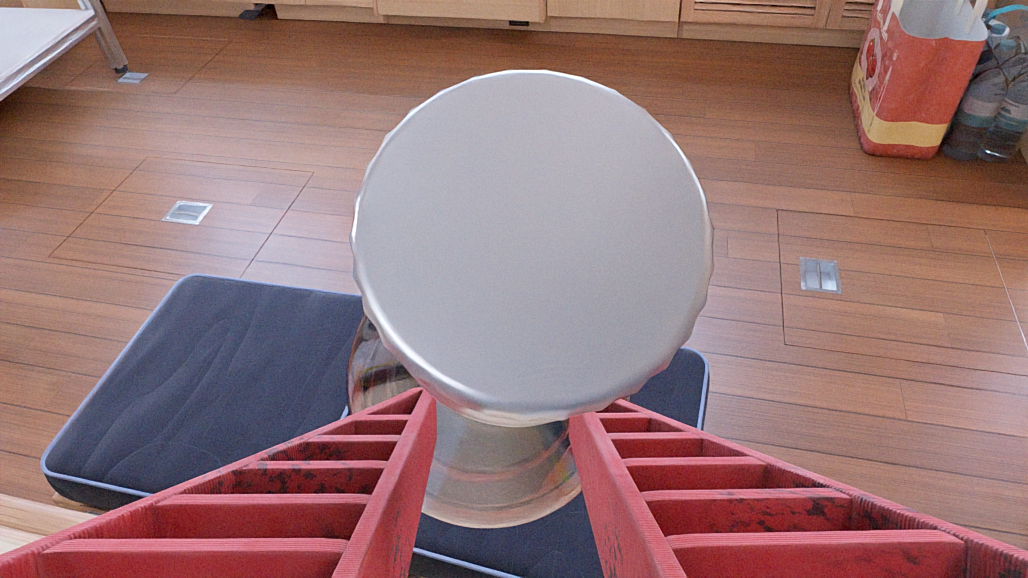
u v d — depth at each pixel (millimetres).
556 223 60
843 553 63
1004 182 1768
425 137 61
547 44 2435
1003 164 1820
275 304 989
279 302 992
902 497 1189
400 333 57
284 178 1956
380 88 2283
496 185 61
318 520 74
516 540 724
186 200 1910
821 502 74
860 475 1222
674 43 2389
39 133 2211
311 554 62
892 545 63
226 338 943
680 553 63
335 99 2250
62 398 1444
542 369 57
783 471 83
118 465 816
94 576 62
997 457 1230
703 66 2267
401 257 59
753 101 2101
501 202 60
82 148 2131
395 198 60
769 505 74
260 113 2215
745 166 1875
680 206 61
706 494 75
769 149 1923
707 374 866
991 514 1157
